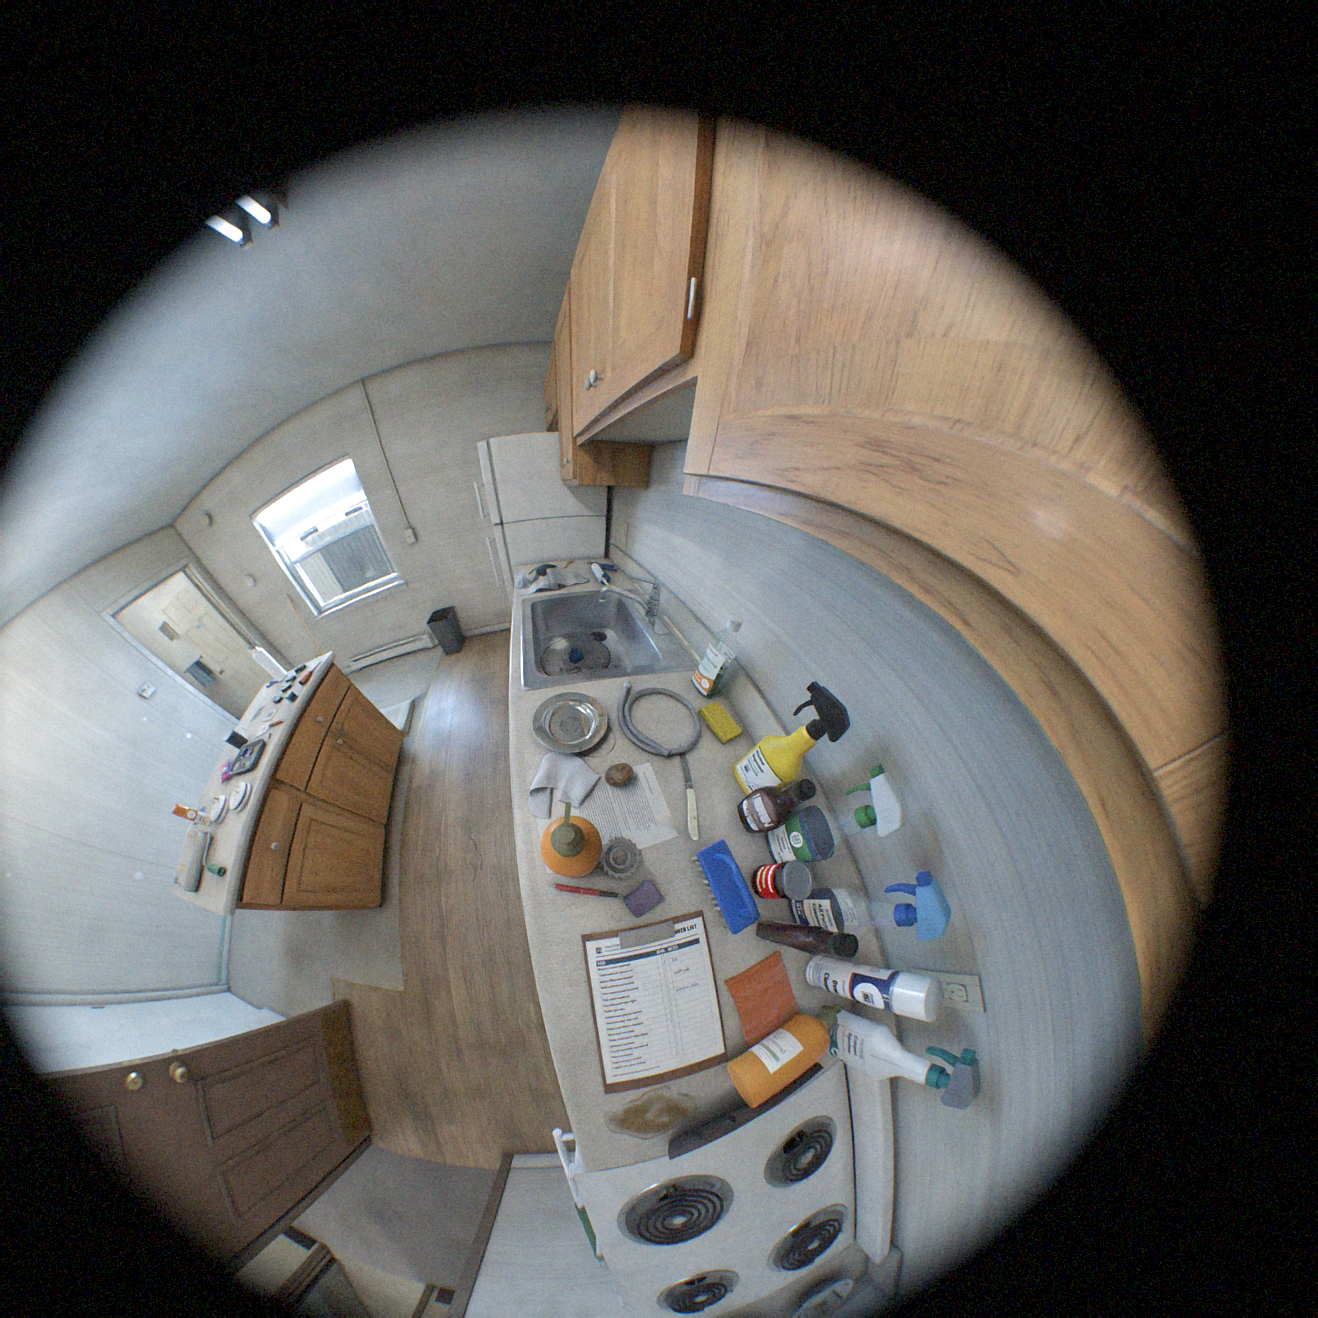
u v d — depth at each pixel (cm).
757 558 38.6
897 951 15.2
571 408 40.0
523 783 48.4
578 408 36.3
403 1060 49.8
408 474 93.0
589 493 95.1
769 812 34.6
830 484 6.2
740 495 14.0
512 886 112.0
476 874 114.3
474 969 86.3
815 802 36.2
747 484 12.7
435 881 110.1
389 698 188.2
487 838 125.7
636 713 58.4
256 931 64.5
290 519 74.1
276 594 109.6
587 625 108.9
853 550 7.9
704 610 63.7
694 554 58.9
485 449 65.2
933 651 13.2
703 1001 25.3
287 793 57.7
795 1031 15.7
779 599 37.3
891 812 16.8
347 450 59.5
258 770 46.9
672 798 46.6
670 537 67.1
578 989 28.0
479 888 110.3
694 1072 17.9
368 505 102.9
